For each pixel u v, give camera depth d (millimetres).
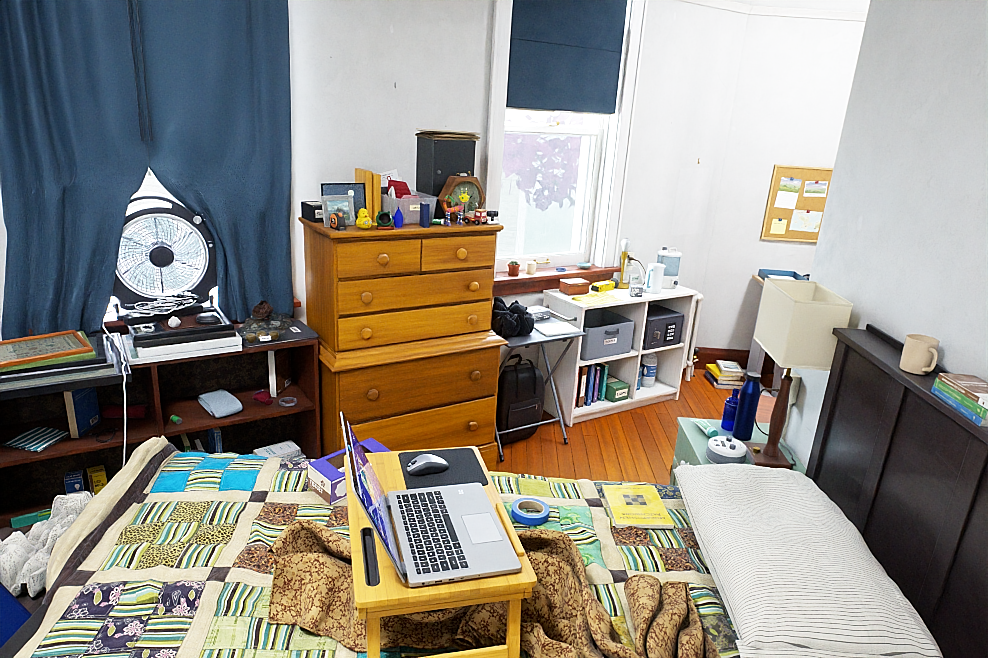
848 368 2038
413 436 3065
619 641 1526
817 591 1480
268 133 2835
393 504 1522
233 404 2790
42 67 2374
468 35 3262
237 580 1627
